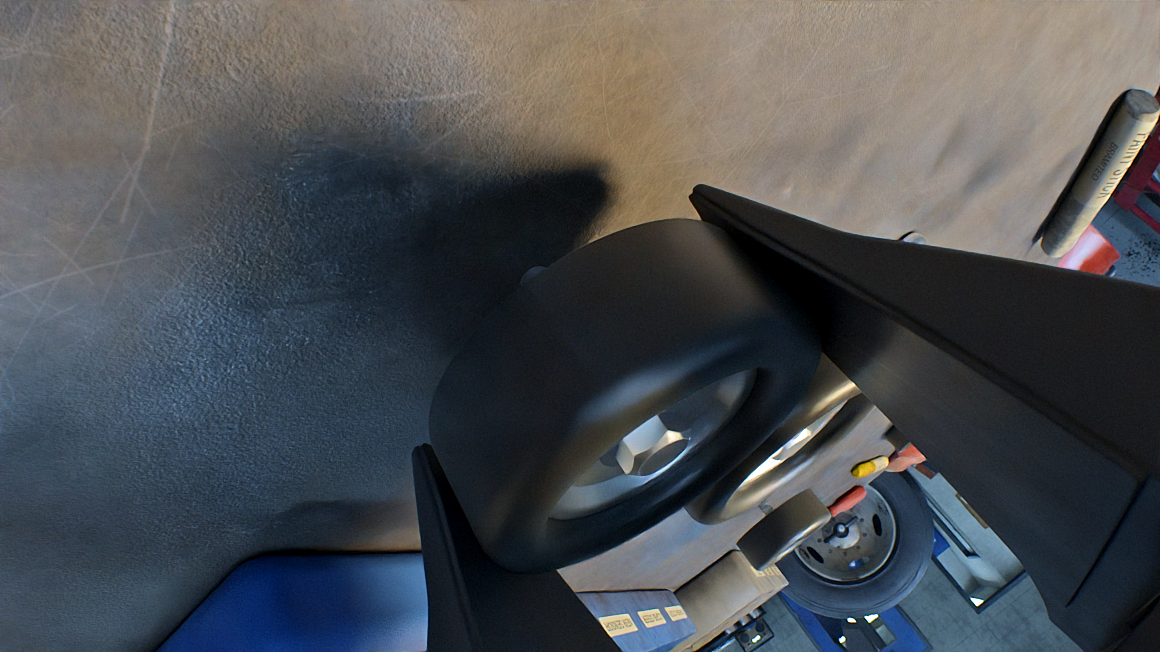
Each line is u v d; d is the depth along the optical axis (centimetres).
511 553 7.9
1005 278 5.9
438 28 6.7
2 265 5.8
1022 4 12.9
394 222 8.5
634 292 6.9
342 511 13.6
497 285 10.7
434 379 11.8
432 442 8.6
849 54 11.0
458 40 7.0
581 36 7.8
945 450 8.6
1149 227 356.2
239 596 11.9
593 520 10.1
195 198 6.6
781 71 10.4
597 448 6.6
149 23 5.1
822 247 7.4
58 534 9.1
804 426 11.6
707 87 9.8
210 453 9.9
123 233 6.4
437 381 11.9
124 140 5.7
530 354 6.9
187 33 5.3
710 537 45.2
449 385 7.7
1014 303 5.7
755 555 35.6
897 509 324.3
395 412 11.9
